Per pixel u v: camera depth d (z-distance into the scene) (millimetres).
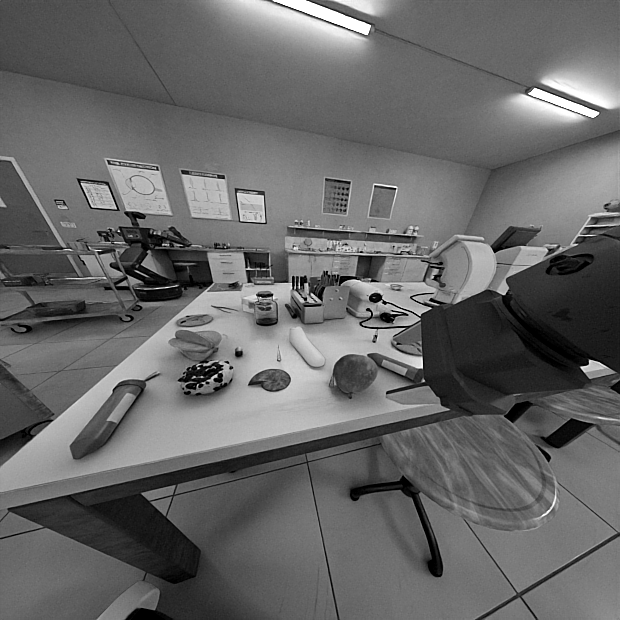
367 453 822
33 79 2205
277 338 493
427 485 369
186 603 465
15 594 466
